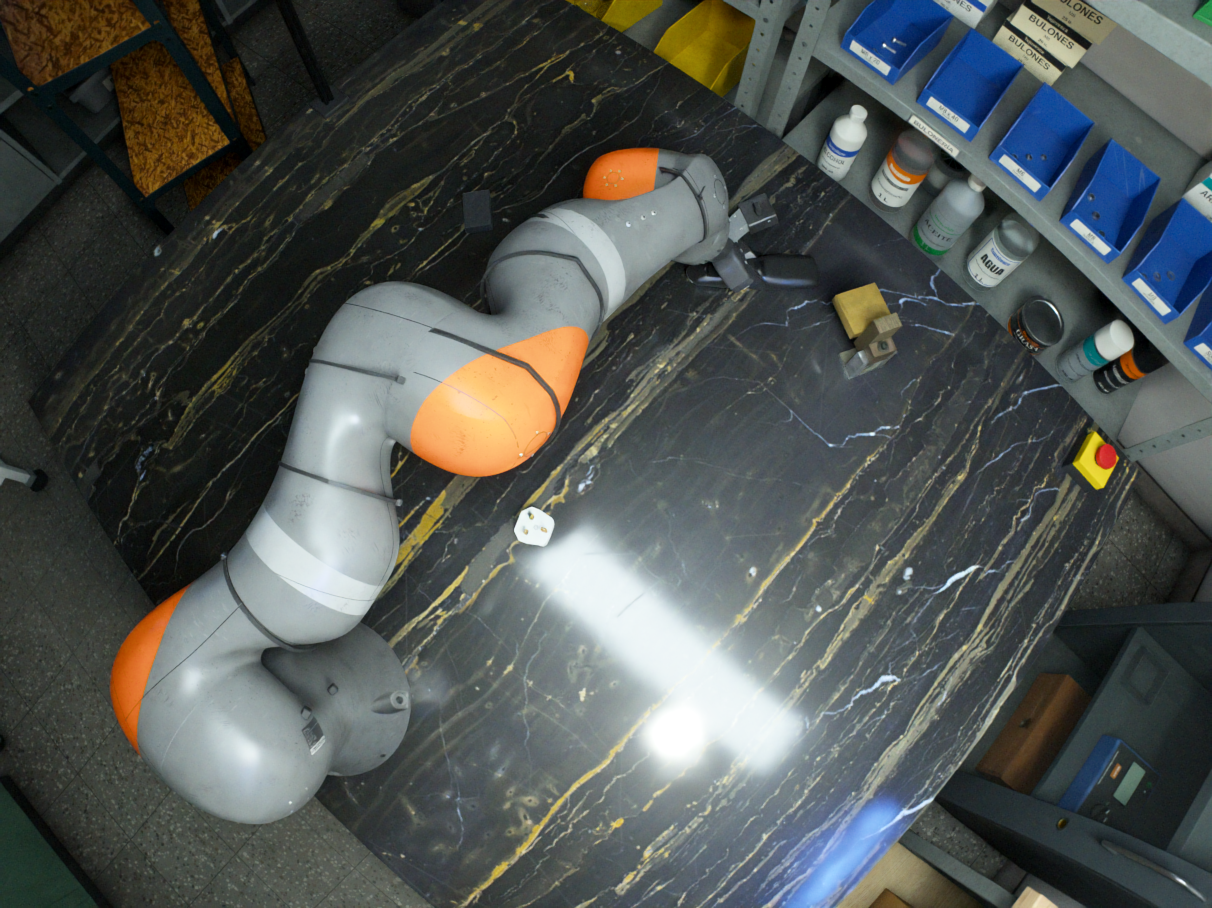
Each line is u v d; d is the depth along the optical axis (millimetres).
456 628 991
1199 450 1462
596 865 914
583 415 1062
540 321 633
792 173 1163
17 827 1402
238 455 1042
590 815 932
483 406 576
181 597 581
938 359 1091
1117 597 1701
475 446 587
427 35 1233
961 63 991
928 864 1362
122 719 554
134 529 1011
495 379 583
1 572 1672
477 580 1007
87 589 1672
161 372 1072
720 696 973
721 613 1000
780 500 1037
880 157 1401
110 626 1651
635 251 746
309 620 573
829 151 1304
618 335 1091
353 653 894
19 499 1725
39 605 1655
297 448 587
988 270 1253
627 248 738
